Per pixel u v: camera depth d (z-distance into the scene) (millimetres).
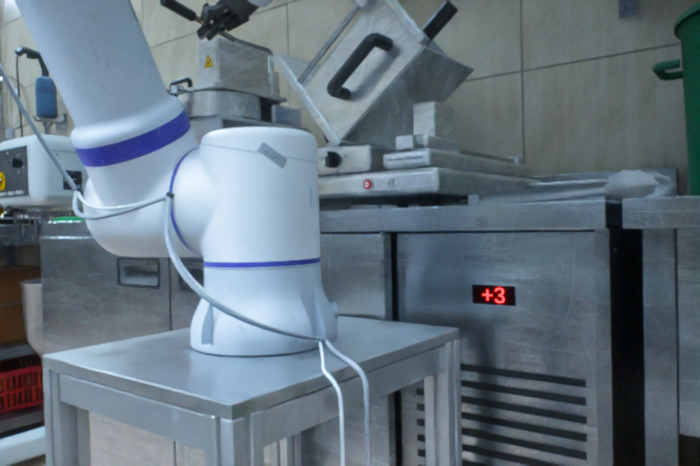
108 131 760
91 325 1524
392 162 1065
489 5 1614
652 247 781
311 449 1099
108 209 791
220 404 544
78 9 702
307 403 618
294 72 1204
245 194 737
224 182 745
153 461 1387
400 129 1215
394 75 1042
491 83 1618
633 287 941
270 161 740
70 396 723
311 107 1166
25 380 2485
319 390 635
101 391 677
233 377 627
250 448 556
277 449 1072
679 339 770
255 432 558
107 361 717
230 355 726
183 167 791
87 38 716
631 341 925
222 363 692
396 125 1191
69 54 721
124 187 793
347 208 1719
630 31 1410
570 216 822
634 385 941
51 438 756
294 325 736
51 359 746
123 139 762
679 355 770
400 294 1014
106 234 855
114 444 1480
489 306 920
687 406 767
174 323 1324
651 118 1390
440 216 940
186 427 580
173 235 803
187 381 615
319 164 1154
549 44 1523
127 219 821
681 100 1353
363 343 784
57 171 1919
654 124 1387
